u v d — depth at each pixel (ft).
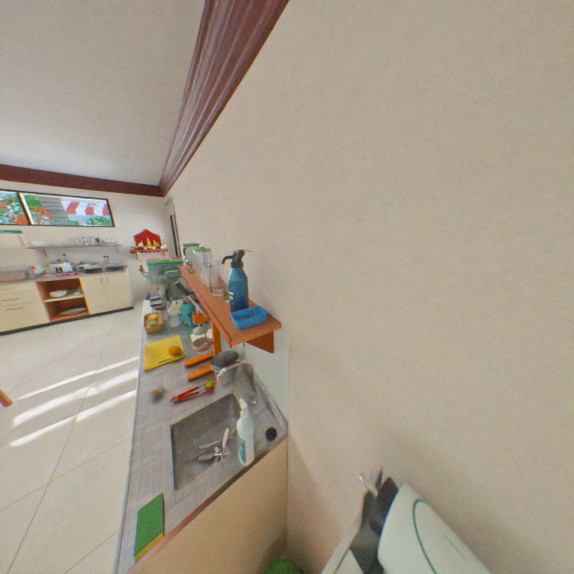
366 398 1.703
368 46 1.292
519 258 0.894
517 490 1.044
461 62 0.968
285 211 2.285
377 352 1.540
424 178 1.126
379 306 1.465
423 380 1.294
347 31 1.394
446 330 1.146
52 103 4.905
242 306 2.935
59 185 11.925
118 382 7.558
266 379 3.503
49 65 3.773
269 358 3.266
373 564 1.590
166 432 3.083
